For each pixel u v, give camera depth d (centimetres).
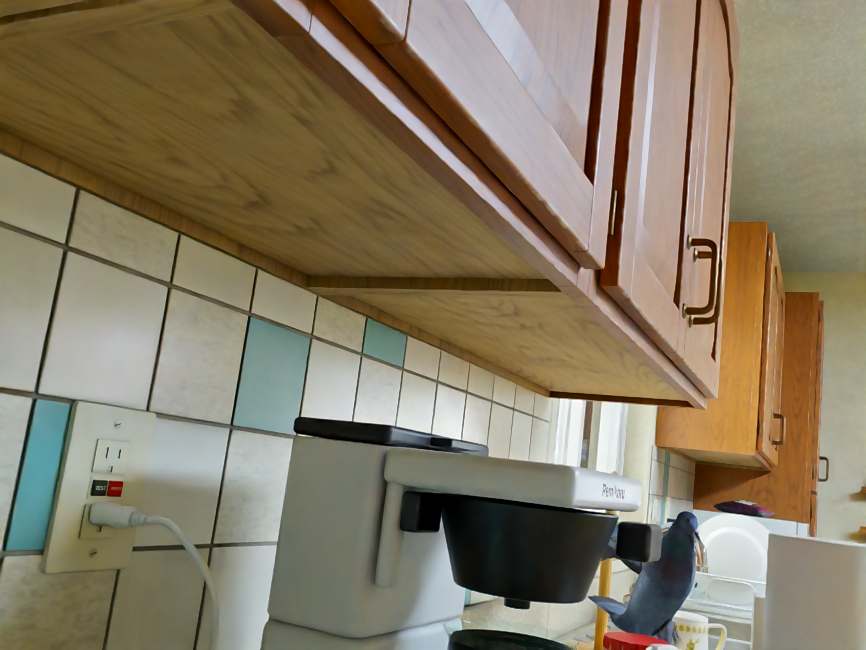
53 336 59.3
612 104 73.2
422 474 61.9
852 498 392.7
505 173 52.9
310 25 35.0
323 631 63.3
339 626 62.5
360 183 56.3
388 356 104.1
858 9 202.4
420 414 112.8
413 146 45.6
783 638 80.0
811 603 78.6
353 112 45.1
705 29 120.7
